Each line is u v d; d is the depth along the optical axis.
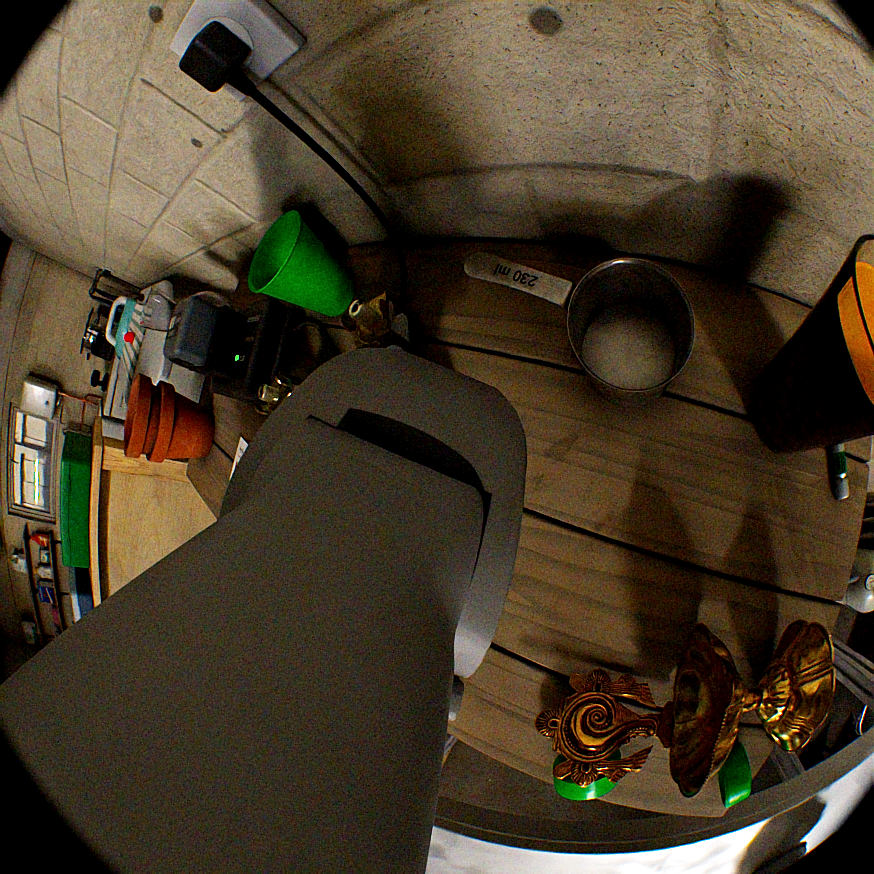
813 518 0.130
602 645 0.188
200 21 0.071
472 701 0.218
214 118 0.177
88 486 0.369
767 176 0.099
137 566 0.487
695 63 0.072
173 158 0.228
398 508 0.070
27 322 0.938
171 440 0.389
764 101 0.063
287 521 0.051
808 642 0.086
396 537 0.062
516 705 0.203
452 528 0.074
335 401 0.105
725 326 0.186
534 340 0.254
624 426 0.212
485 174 0.214
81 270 1.208
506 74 0.127
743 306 0.180
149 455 0.376
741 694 0.086
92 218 0.385
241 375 0.333
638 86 0.102
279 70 0.137
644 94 0.105
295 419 0.095
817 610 0.111
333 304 0.338
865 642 0.291
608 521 0.206
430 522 0.072
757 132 0.081
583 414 0.227
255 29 0.092
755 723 0.111
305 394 0.103
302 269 0.279
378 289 0.341
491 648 0.222
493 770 0.840
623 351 0.219
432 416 0.112
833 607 0.102
